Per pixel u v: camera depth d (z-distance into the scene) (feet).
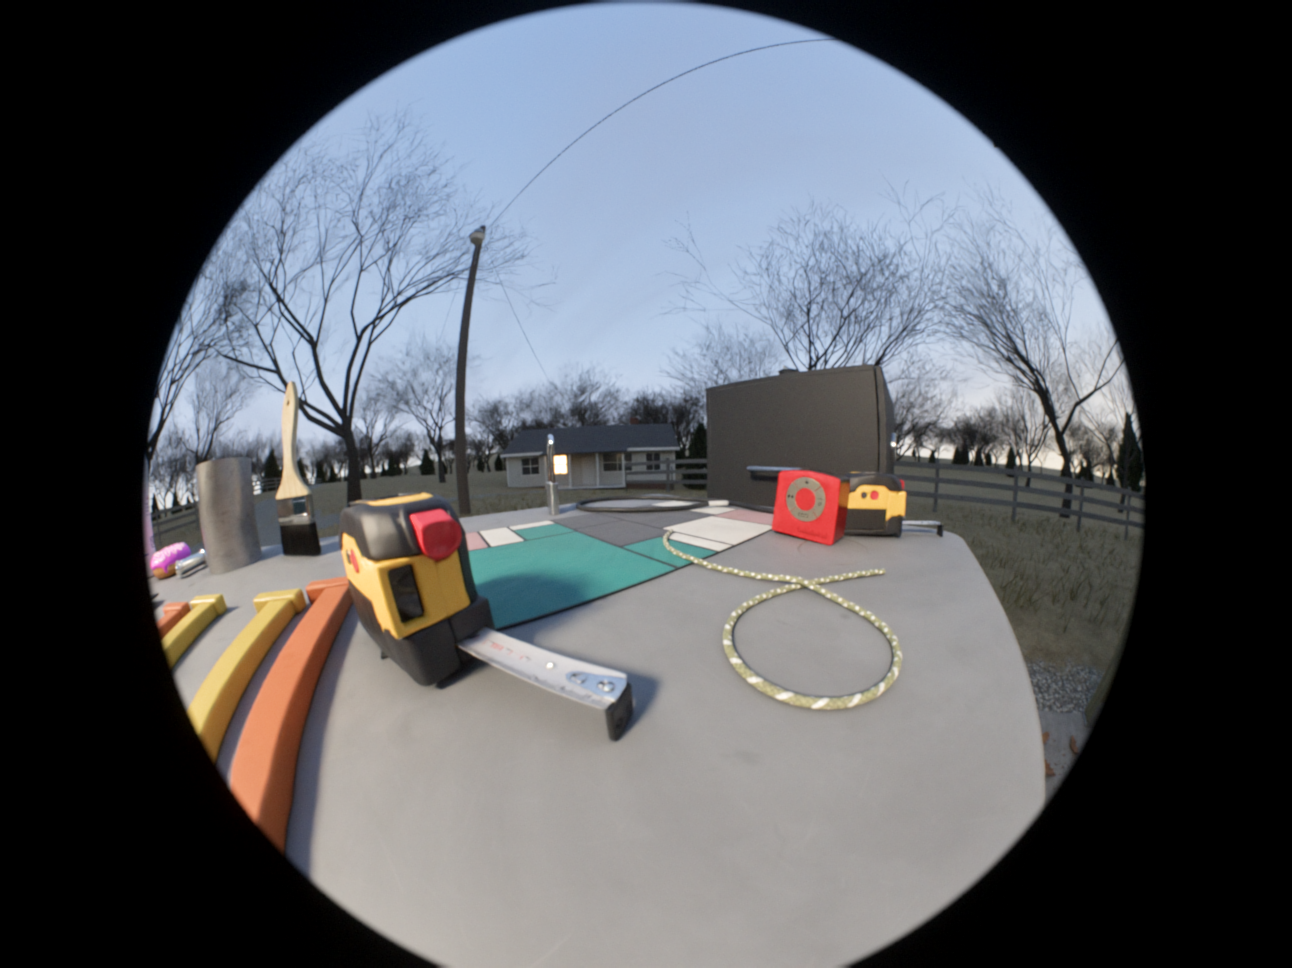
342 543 0.280
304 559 0.574
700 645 0.381
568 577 0.628
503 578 0.609
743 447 2.043
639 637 0.408
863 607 0.417
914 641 0.288
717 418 2.187
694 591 0.558
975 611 0.289
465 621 0.307
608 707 0.219
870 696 0.215
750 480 2.033
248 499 0.421
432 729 0.195
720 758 0.195
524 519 1.320
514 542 0.908
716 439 2.224
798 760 0.175
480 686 0.279
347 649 0.268
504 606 0.480
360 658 0.262
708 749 0.208
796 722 0.221
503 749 0.196
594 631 0.424
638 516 1.319
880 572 0.529
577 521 1.235
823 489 0.782
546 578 0.619
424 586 0.259
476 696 0.261
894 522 0.772
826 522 0.784
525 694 0.278
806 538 0.848
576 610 0.489
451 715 0.223
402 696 0.226
